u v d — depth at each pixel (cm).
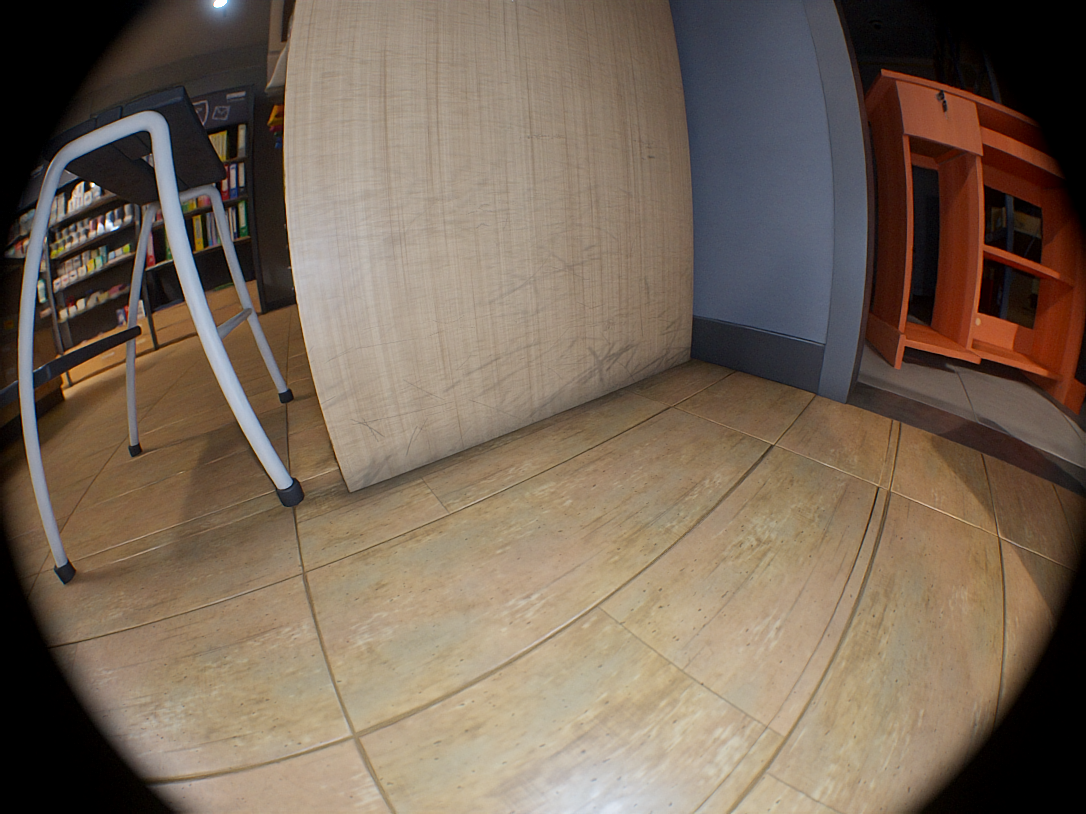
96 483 32.7
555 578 27.0
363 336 34.7
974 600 13.1
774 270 54.8
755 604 21.9
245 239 243.4
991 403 41.1
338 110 25.3
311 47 20.5
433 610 24.1
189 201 194.2
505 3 29.4
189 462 42.6
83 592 13.9
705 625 21.2
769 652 17.9
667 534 30.4
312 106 23.6
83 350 21.1
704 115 53.2
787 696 14.5
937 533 21.4
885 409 46.2
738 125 49.1
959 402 44.1
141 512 29.3
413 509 35.5
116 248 163.4
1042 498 16.2
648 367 64.7
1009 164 30.4
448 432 44.0
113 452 43.8
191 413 62.9
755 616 20.9
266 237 277.4
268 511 33.8
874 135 62.7
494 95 34.2
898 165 51.9
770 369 60.5
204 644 16.5
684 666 18.5
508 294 43.9
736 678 16.8
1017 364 43.3
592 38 38.2
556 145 41.3
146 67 103.8
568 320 50.6
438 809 10.3
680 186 58.0
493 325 43.8
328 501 36.3
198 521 30.3
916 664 11.9
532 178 40.9
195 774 6.6
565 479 39.5
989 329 58.1
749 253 57.6
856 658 14.8
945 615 13.8
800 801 7.8
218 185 218.1
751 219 55.0
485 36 30.3
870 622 16.9
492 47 31.4
